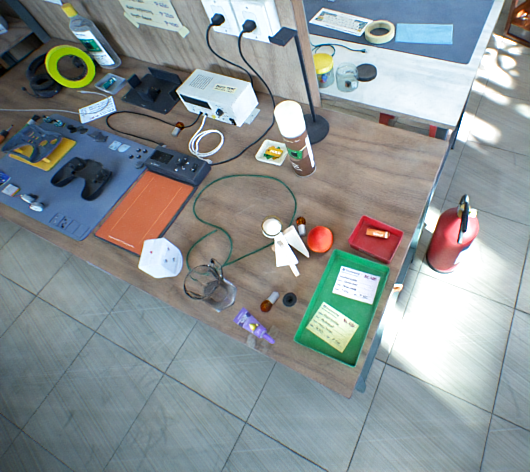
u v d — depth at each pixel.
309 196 0.809
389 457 1.151
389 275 0.694
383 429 1.192
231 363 1.348
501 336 1.307
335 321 0.655
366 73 0.991
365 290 0.680
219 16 0.763
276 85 0.961
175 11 0.889
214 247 0.764
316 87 0.950
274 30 0.764
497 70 2.040
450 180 1.683
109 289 1.558
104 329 1.465
